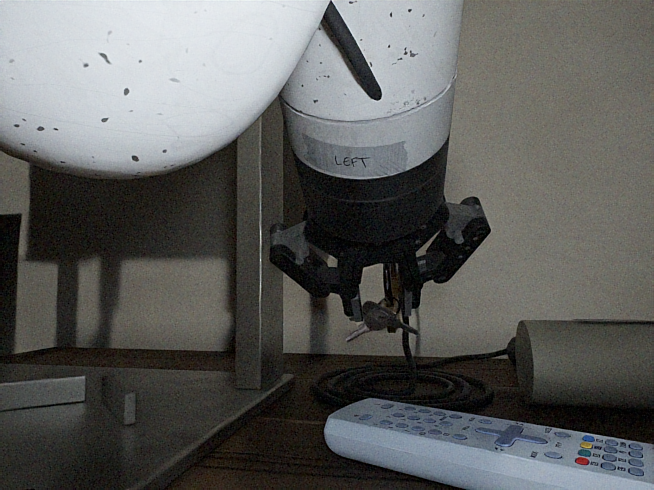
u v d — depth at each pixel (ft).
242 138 1.243
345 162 0.574
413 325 1.973
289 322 2.099
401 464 0.734
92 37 0.203
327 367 1.699
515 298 1.887
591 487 0.577
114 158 0.261
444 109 0.561
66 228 2.410
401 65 0.470
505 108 1.952
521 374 1.214
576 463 0.609
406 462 0.727
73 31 0.198
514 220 1.911
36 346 2.404
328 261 2.080
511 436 0.709
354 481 0.720
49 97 0.217
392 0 0.415
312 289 0.948
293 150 0.645
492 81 1.973
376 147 0.548
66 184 2.430
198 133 0.270
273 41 0.250
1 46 0.197
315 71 0.483
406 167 0.586
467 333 1.920
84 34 0.201
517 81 1.949
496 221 1.927
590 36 1.897
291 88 0.528
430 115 0.543
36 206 2.464
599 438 0.704
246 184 1.231
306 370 1.645
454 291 1.945
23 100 0.217
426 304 1.967
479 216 0.830
